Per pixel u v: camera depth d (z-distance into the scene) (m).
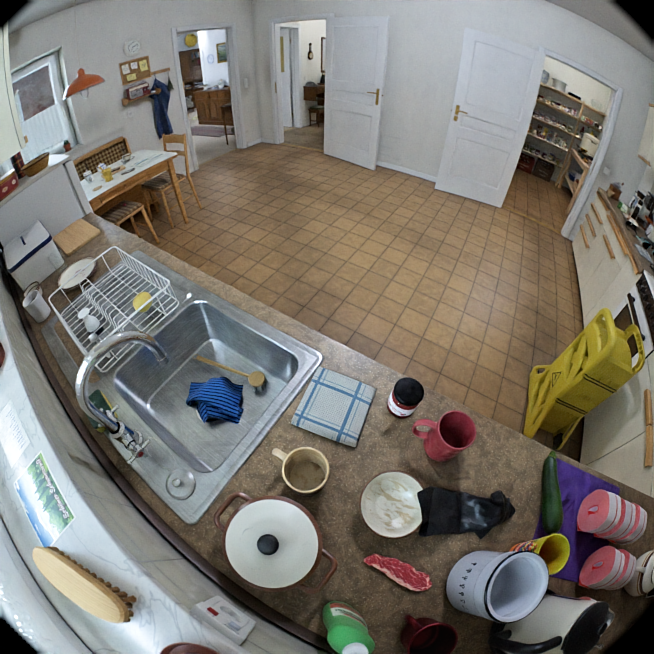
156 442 0.570
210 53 4.754
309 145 4.361
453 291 2.161
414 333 1.894
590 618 0.143
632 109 1.326
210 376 0.877
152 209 3.027
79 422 0.568
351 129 3.469
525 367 1.713
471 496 0.493
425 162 3.415
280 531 0.392
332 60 2.921
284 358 0.779
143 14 1.703
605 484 0.463
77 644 0.119
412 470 0.551
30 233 0.931
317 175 3.499
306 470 0.547
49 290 0.893
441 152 3.202
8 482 0.272
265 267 2.300
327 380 0.673
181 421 0.777
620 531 0.305
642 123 1.331
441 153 3.211
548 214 3.256
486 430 0.600
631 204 1.642
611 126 1.670
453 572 0.390
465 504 0.487
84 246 1.077
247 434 0.597
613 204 1.760
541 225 3.010
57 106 1.743
